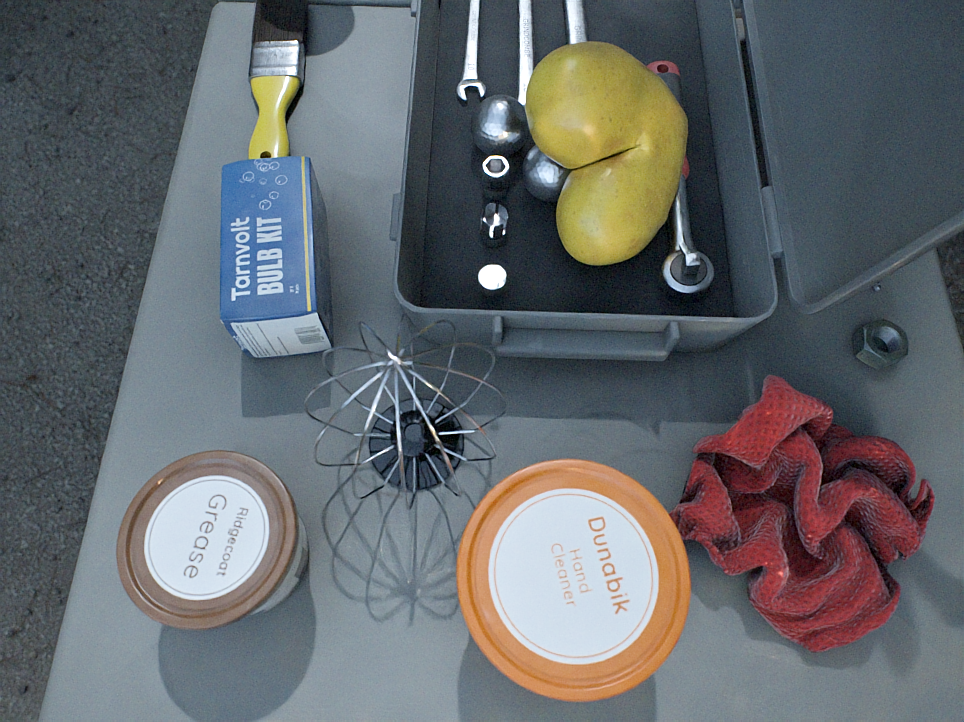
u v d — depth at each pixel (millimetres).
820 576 422
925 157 357
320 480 452
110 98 1530
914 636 421
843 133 418
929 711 405
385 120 568
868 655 417
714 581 432
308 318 435
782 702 406
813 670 413
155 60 1575
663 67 527
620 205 428
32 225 1401
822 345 495
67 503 1188
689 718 402
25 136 1487
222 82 581
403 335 493
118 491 448
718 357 490
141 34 1604
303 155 553
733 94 512
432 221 495
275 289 433
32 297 1339
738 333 450
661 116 442
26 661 1092
